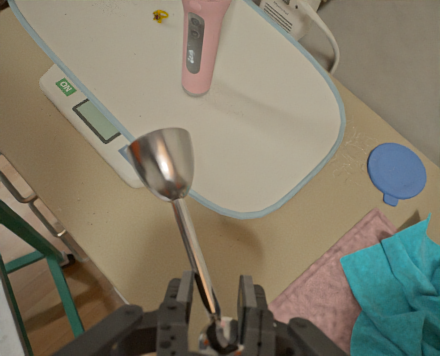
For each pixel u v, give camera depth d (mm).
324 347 156
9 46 546
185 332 149
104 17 530
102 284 1188
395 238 469
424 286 459
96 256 448
